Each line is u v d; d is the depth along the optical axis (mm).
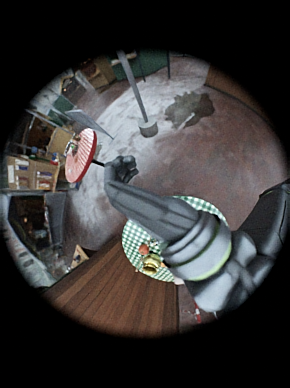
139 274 1048
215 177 1057
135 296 618
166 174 1336
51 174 1070
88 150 517
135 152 1503
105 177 61
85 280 499
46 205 1824
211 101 831
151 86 1279
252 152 680
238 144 802
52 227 2510
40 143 1449
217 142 978
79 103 3217
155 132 1284
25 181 589
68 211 2621
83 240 2318
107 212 1769
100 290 492
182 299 1147
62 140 1464
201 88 818
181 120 1166
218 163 1018
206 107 920
